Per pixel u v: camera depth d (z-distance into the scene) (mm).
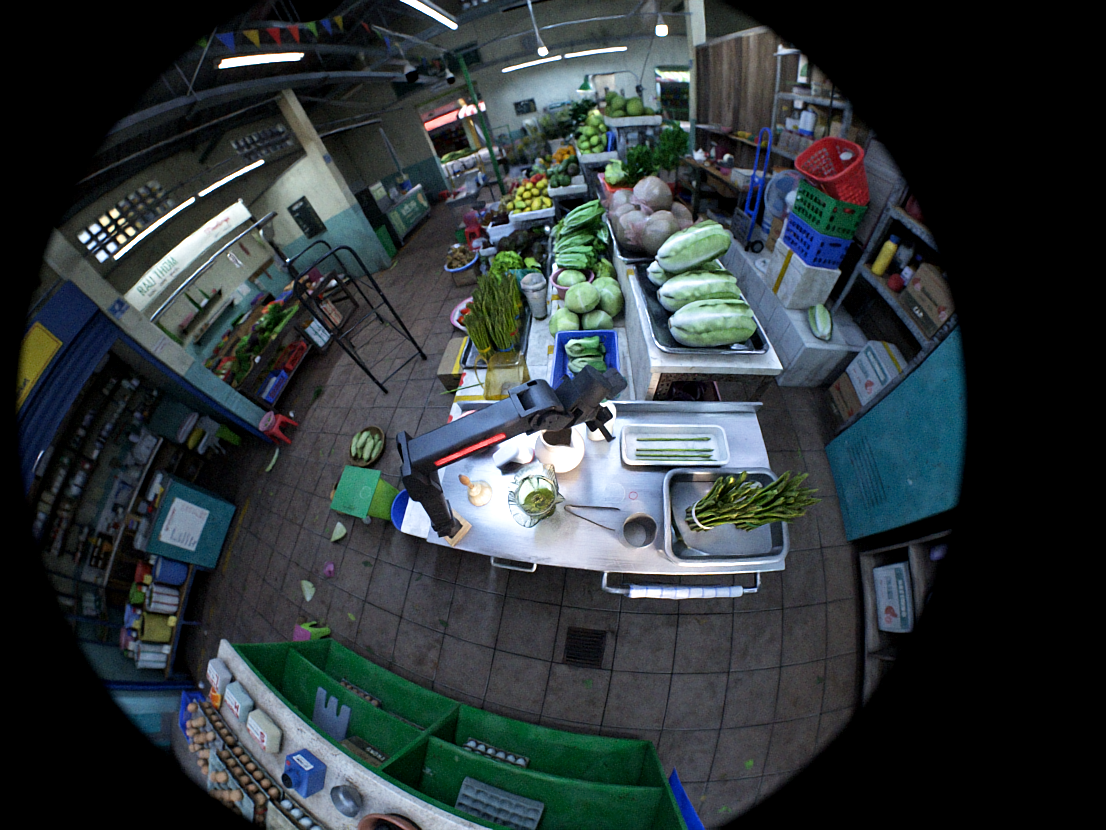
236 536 2071
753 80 940
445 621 1279
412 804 309
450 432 424
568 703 892
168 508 1554
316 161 2636
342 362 3010
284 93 1721
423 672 1134
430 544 1558
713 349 631
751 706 577
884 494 556
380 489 1472
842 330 972
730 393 1462
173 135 1553
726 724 578
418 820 276
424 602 1367
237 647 724
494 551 721
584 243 1418
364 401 2470
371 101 4151
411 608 1362
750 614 830
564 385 442
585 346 1063
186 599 1509
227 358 2530
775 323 1320
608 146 1540
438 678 1101
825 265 864
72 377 760
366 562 1592
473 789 485
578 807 392
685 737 617
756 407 648
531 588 1271
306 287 3230
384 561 1572
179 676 1127
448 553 1498
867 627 436
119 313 1031
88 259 1243
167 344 1470
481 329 1421
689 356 688
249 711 477
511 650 1115
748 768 386
